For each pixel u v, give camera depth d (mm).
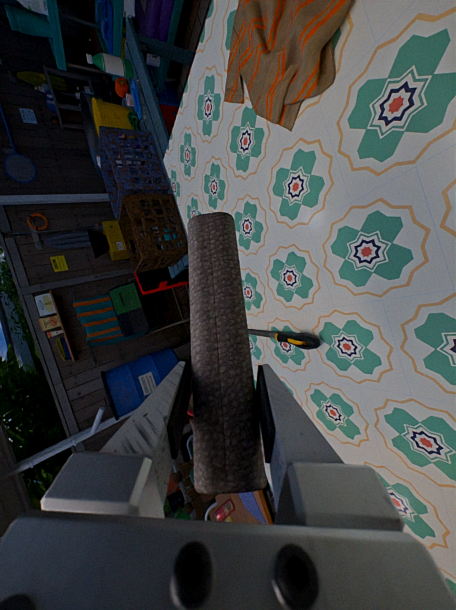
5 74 2750
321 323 420
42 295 2485
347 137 298
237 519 1280
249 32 353
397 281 297
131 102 1253
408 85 236
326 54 286
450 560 339
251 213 495
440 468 316
